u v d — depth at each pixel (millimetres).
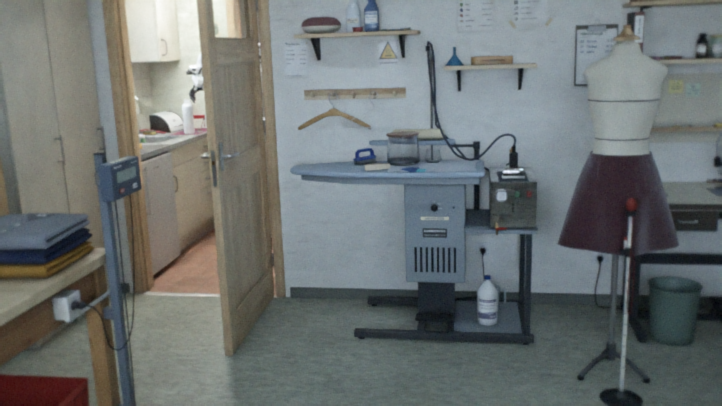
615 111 2974
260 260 4229
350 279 4413
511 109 4021
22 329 2014
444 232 3709
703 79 3809
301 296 4485
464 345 3695
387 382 3317
